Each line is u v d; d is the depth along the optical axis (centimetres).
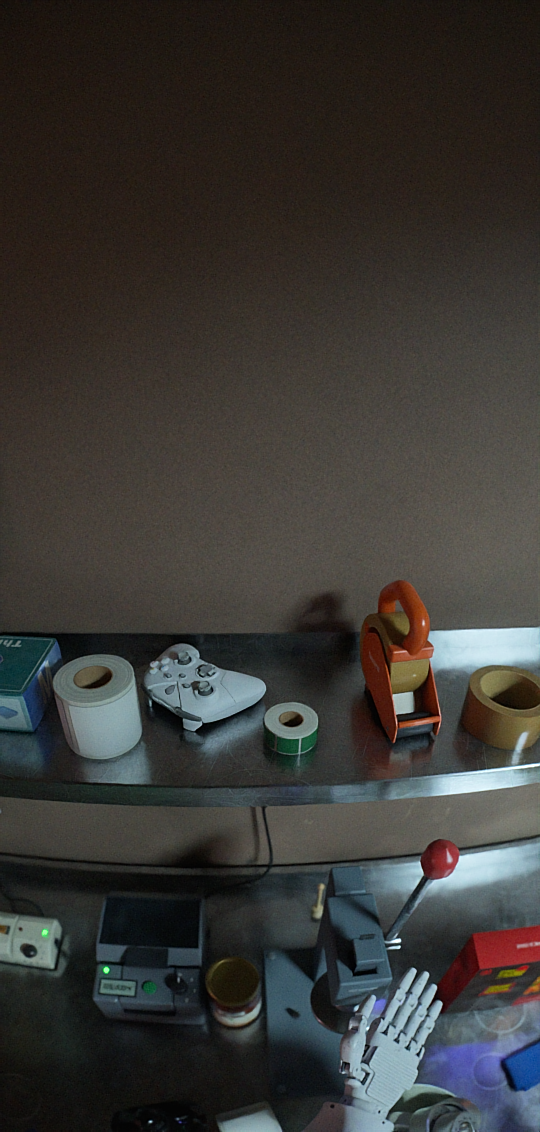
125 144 42.7
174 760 52.2
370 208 47.8
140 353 53.7
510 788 90.1
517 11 33.3
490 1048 60.1
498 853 94.2
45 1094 50.2
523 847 94.3
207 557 65.2
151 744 54.1
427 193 47.0
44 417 55.8
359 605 69.7
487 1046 60.5
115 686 50.7
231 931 83.4
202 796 49.6
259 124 42.8
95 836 88.7
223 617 69.1
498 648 73.4
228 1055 61.6
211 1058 60.9
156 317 52.0
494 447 60.9
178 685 57.6
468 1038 62.5
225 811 86.6
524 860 96.2
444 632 72.1
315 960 72.5
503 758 52.7
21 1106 46.9
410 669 56.0
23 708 52.4
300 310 52.7
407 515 64.3
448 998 66.3
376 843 94.1
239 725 57.7
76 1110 48.8
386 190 46.8
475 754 53.5
